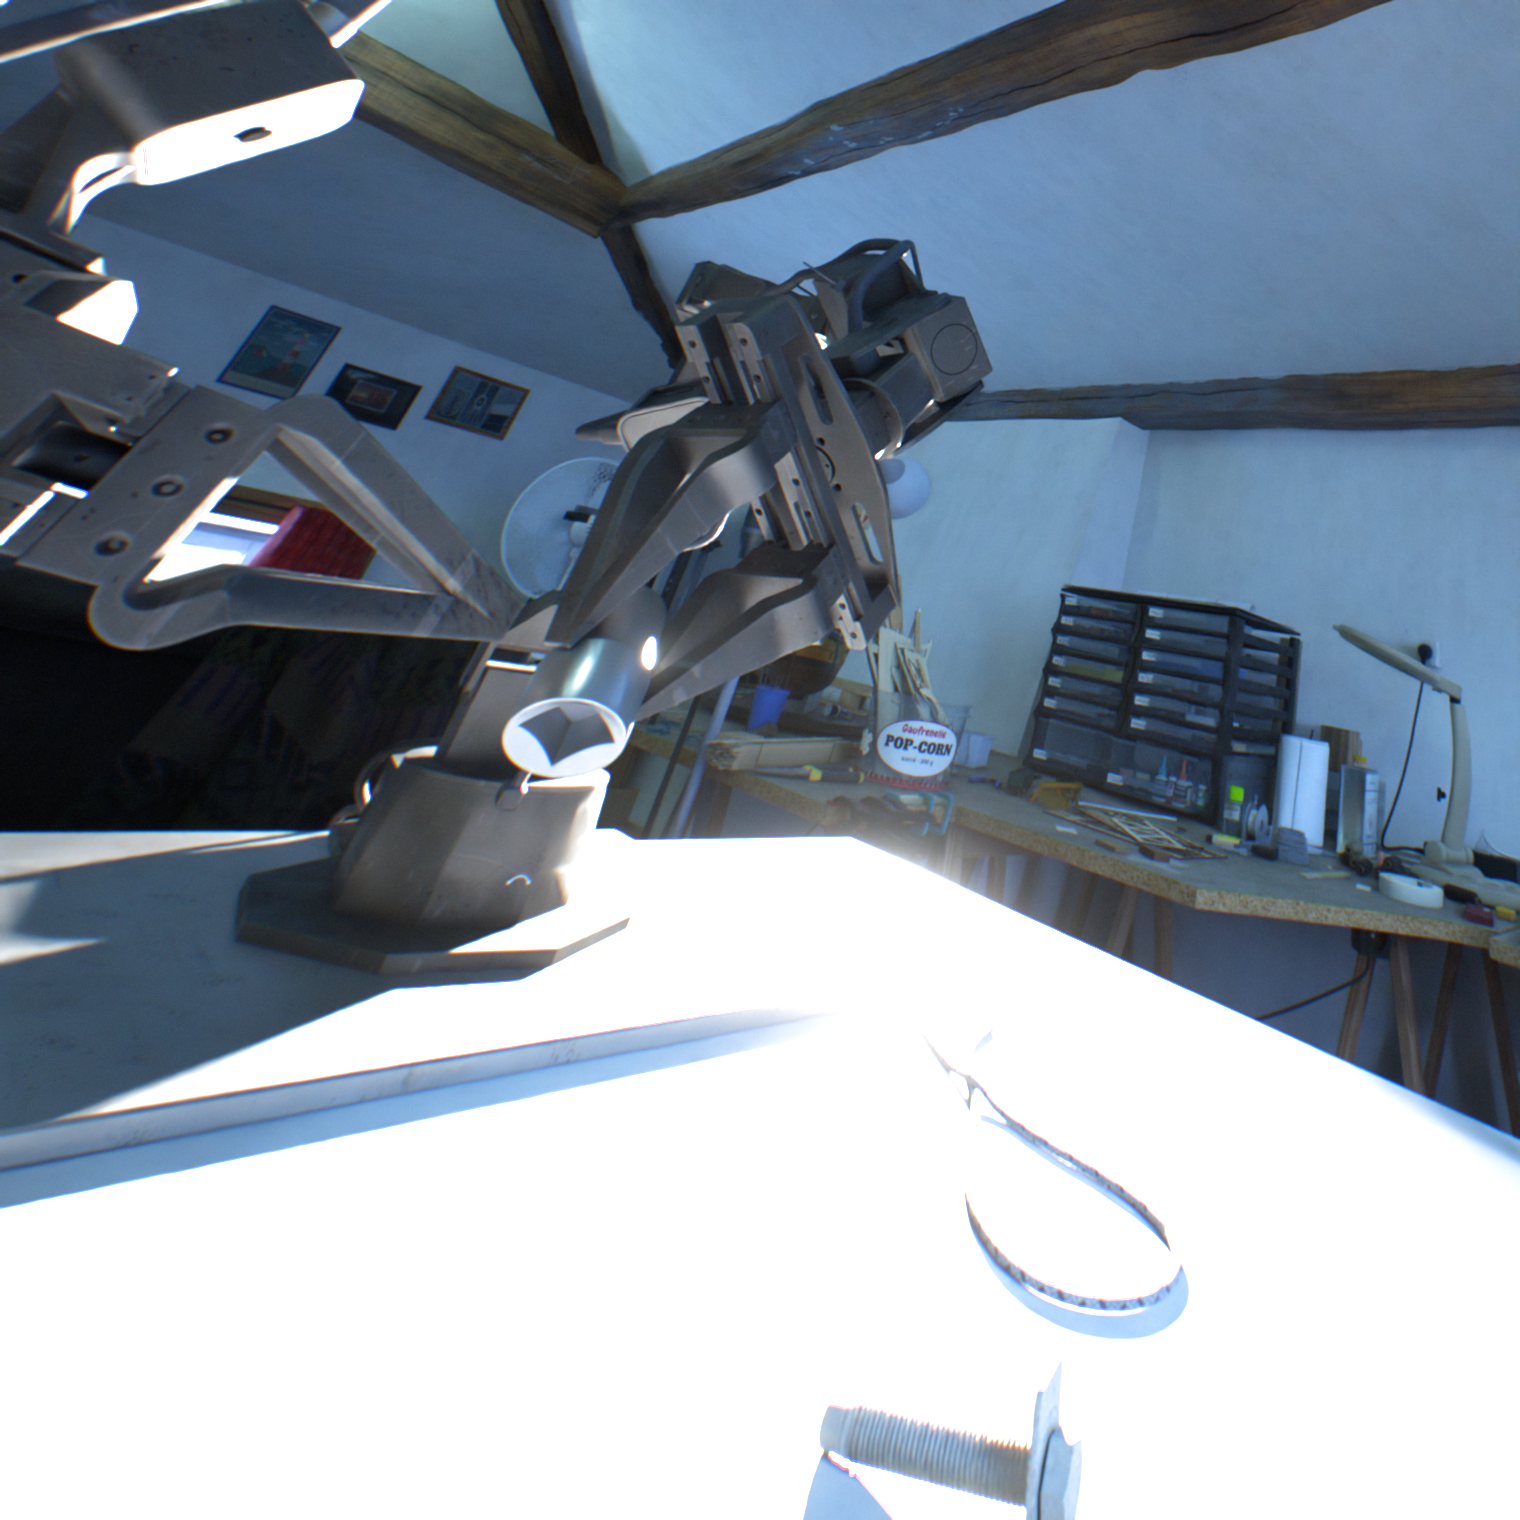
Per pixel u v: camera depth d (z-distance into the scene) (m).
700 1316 0.293
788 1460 0.250
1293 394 2.687
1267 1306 0.355
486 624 0.222
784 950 0.589
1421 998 1.961
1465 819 1.771
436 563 0.211
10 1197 0.285
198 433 0.177
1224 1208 0.417
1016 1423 0.277
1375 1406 0.314
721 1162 0.376
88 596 2.366
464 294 3.725
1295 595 2.590
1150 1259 0.369
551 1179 0.344
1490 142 1.846
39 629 2.306
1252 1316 0.347
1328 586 2.546
